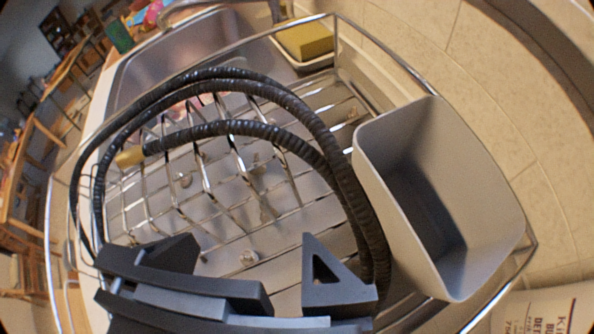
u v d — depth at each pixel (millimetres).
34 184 1668
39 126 1269
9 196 656
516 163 154
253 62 568
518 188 159
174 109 541
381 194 110
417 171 186
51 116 2430
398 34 245
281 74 337
